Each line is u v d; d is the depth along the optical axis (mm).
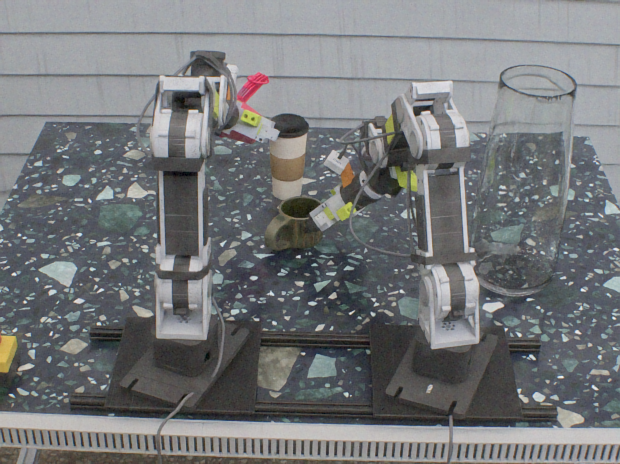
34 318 1824
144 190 2197
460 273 1599
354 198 1925
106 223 2087
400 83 2683
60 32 2598
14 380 1685
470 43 2624
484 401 1634
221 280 1935
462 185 1610
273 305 1875
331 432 1612
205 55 1794
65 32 2598
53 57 2626
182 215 1578
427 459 1622
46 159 2300
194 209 1574
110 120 2733
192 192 1563
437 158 1563
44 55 2624
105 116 2728
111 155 2320
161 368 1667
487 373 1691
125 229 2070
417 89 1603
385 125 1760
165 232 1589
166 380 1643
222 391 1641
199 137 1502
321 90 2690
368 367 1739
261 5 2562
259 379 1707
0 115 2722
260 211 2138
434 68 2652
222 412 1605
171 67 2643
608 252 2043
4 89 2676
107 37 2606
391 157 1811
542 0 2561
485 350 1724
